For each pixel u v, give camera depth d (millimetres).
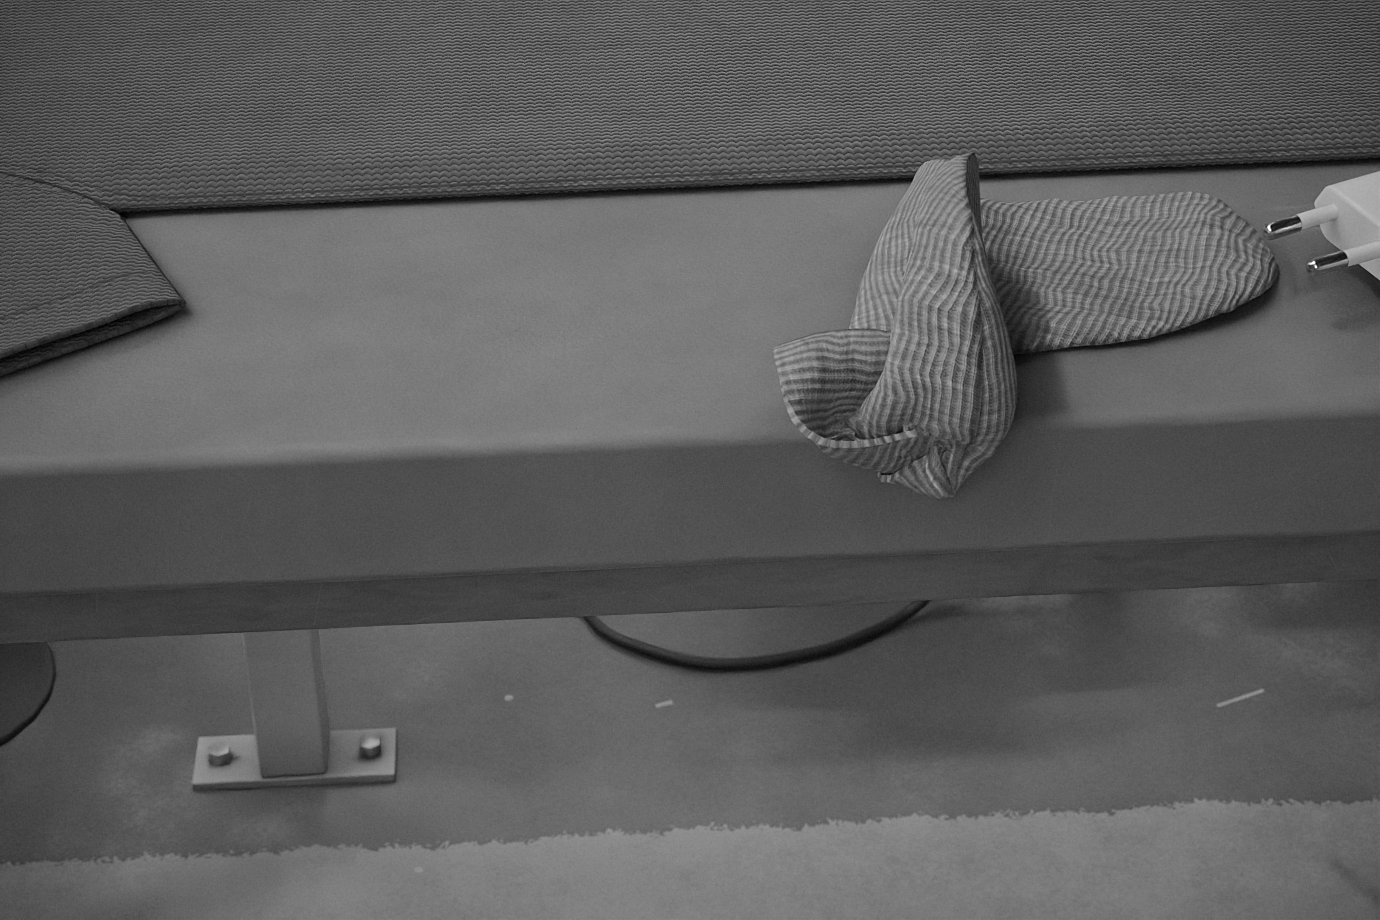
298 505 635
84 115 747
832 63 764
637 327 666
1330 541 711
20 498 630
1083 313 661
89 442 632
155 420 638
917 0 794
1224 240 678
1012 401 613
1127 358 652
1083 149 724
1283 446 640
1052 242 688
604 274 686
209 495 632
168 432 634
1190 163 721
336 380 650
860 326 652
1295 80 751
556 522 641
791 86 753
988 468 639
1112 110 739
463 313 673
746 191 718
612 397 642
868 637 1885
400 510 637
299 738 1763
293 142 733
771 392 643
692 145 727
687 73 760
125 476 628
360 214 712
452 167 722
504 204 715
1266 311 667
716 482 637
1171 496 646
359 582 702
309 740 1764
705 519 643
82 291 674
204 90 758
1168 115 736
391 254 696
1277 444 640
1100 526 649
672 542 645
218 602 703
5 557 638
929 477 622
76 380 652
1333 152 723
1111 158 721
